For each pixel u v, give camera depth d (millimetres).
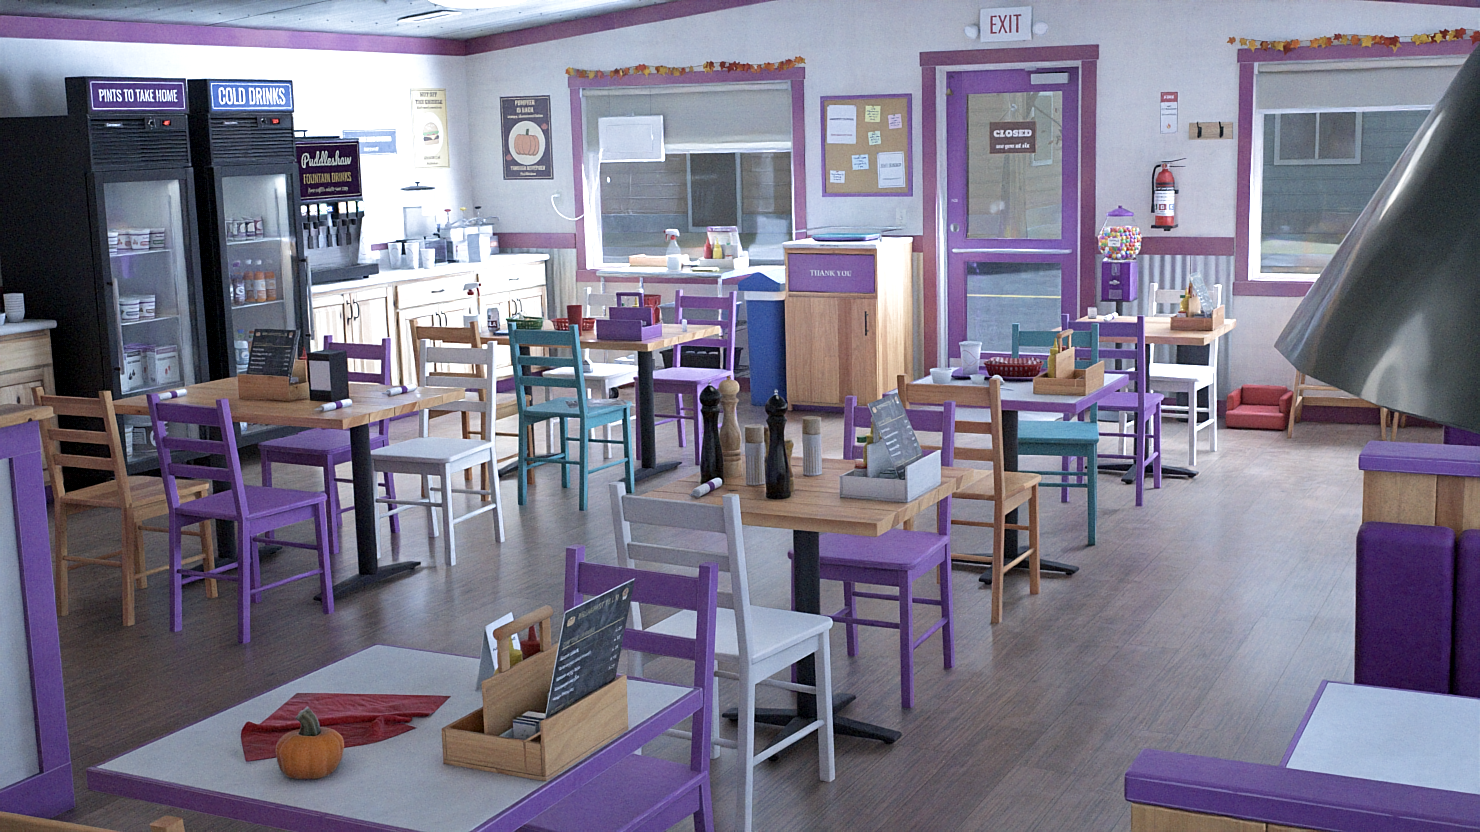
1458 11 9267
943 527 5526
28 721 4514
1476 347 241
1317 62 9621
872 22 10757
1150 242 10187
